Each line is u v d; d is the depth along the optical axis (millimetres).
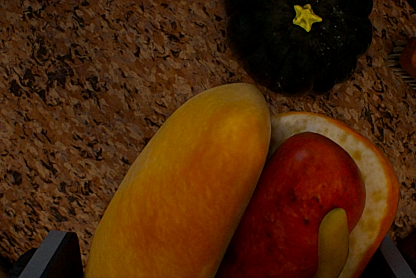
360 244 88
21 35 351
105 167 378
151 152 84
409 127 408
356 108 398
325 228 74
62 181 375
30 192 373
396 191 87
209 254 76
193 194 73
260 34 322
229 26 329
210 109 78
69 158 373
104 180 380
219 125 72
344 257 77
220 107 77
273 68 325
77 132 371
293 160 78
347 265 89
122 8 359
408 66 348
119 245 85
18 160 367
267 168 85
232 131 71
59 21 354
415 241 407
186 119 81
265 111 78
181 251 76
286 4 324
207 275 78
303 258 80
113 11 358
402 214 422
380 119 403
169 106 377
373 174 88
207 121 75
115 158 378
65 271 99
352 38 329
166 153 80
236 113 73
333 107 395
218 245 76
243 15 321
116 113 372
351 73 340
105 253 90
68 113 367
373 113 401
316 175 76
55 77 361
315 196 77
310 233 78
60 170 374
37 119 364
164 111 377
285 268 81
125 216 84
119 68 367
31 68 357
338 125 98
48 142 368
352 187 78
